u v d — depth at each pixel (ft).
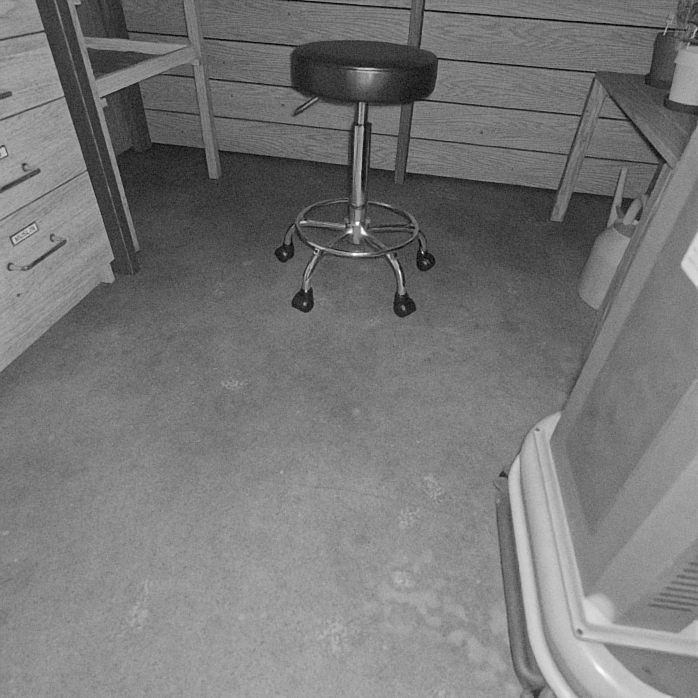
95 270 4.087
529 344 4.025
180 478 2.904
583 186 6.343
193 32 5.327
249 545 2.607
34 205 3.363
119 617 2.309
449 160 6.471
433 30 5.605
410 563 2.571
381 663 2.212
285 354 3.795
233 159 6.936
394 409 3.404
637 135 5.860
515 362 3.844
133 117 6.656
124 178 6.252
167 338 3.878
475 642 2.295
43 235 3.483
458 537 2.695
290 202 5.923
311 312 4.229
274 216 5.614
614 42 5.347
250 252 4.966
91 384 3.458
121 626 2.280
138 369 3.595
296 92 6.318
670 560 1.292
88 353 3.703
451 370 3.739
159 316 4.091
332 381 3.589
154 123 6.954
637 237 3.260
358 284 4.601
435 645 2.278
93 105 3.678
